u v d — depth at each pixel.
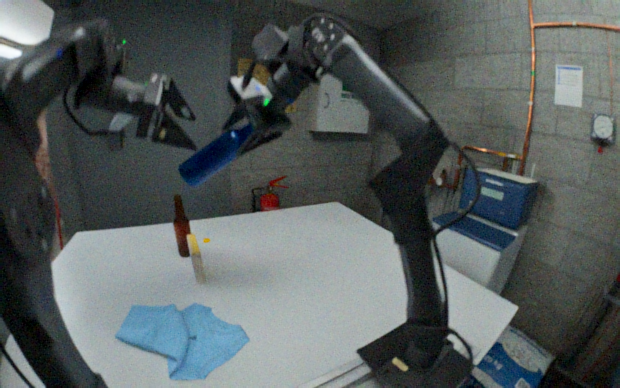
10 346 0.167
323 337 0.475
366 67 0.278
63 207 0.976
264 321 0.511
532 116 0.884
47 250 0.104
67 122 0.890
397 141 0.282
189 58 1.114
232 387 0.334
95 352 0.311
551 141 0.810
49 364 0.077
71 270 0.528
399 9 1.374
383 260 0.801
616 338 0.325
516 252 0.922
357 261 0.793
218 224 1.012
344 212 1.247
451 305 0.560
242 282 0.648
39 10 0.641
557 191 0.801
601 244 0.574
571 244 0.725
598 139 0.563
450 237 0.923
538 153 0.881
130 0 0.833
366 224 1.105
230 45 1.202
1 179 0.062
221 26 1.140
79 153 0.933
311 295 0.616
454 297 0.591
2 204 0.062
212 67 1.193
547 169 0.844
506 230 0.883
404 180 0.273
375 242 0.932
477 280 0.797
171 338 0.386
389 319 0.528
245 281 0.653
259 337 0.462
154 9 0.923
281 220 1.104
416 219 0.288
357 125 1.729
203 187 1.365
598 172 0.596
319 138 1.823
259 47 0.345
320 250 0.858
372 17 1.575
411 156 0.263
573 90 0.654
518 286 0.978
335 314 0.548
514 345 0.741
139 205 1.187
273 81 0.354
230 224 1.023
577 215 0.703
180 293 0.563
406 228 0.298
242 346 0.430
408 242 0.300
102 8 0.764
